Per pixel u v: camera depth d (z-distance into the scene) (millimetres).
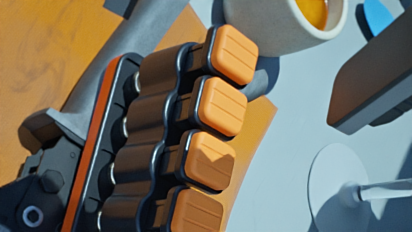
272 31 318
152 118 219
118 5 134
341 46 432
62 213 240
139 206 207
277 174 372
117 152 242
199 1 333
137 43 268
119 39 265
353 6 447
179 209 191
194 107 201
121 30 269
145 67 232
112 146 240
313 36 314
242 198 348
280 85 380
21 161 251
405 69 134
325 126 412
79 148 245
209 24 337
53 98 264
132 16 274
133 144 226
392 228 470
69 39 271
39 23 261
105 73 249
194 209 194
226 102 205
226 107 205
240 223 346
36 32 260
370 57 152
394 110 153
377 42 152
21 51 254
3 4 250
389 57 143
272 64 375
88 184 232
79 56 275
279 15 307
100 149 236
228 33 206
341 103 158
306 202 392
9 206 224
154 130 220
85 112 246
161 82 226
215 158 201
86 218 233
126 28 269
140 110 225
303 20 306
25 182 229
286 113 382
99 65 258
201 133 197
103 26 285
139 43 268
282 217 374
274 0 304
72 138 240
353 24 446
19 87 253
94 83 253
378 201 457
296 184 386
